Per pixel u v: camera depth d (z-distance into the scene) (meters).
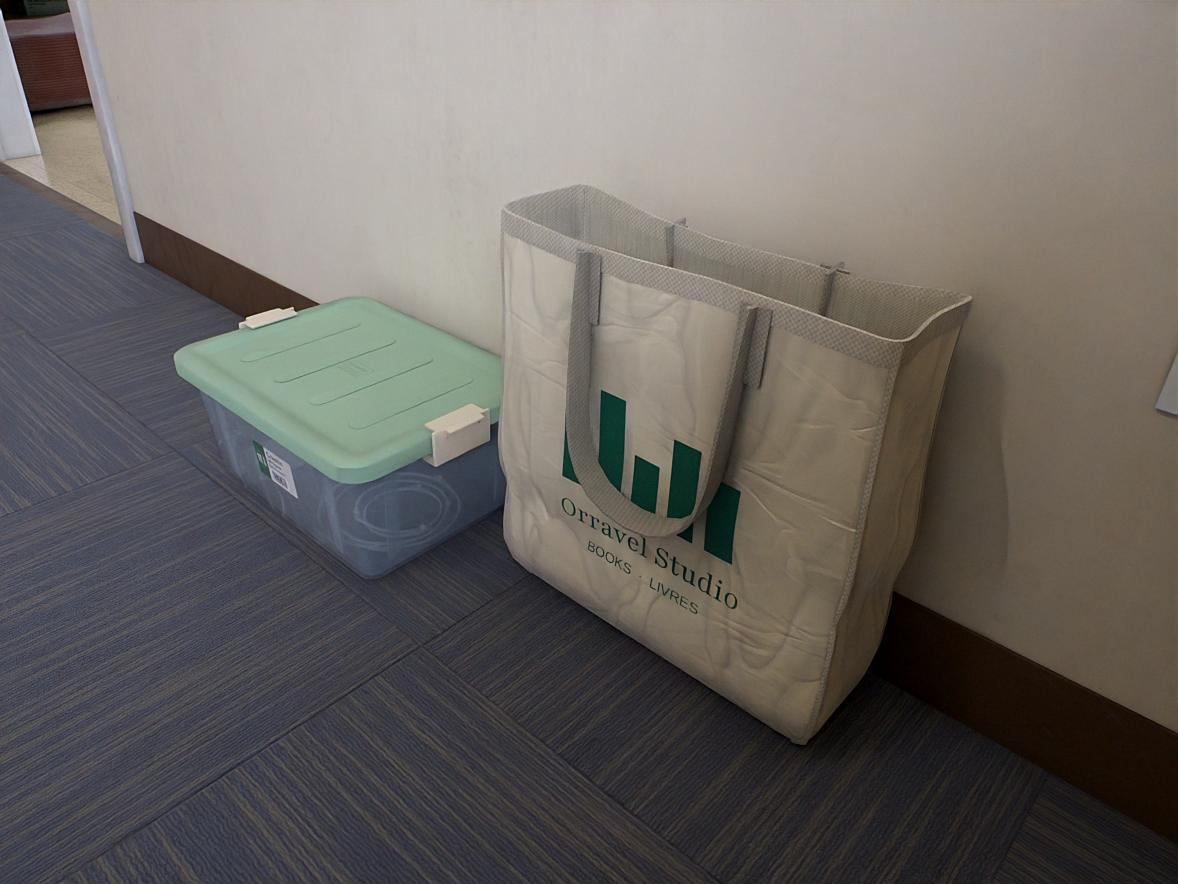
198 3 1.218
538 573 0.902
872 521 0.613
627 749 0.748
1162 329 0.569
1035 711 0.731
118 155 1.582
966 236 0.631
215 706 0.769
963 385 0.674
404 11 0.942
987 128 0.596
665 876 0.650
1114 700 0.685
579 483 0.791
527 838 0.672
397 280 1.138
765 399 0.619
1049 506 0.663
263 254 1.358
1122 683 0.675
